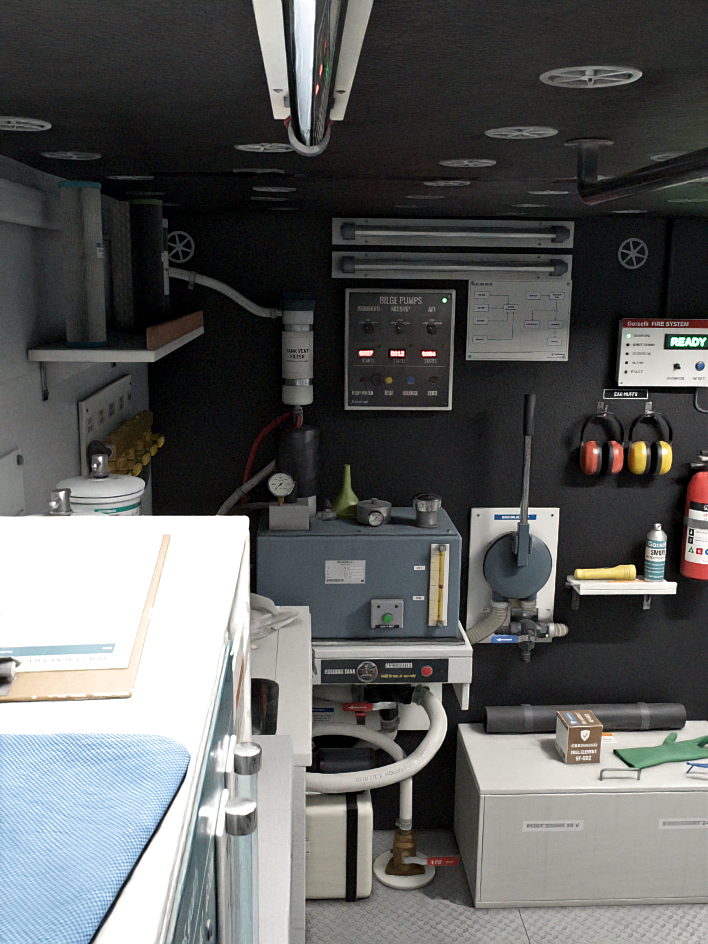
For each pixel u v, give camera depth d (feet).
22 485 4.516
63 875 1.122
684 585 8.944
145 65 2.376
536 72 2.453
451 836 9.220
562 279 8.268
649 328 8.264
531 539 8.337
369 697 8.694
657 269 8.327
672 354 8.322
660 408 8.574
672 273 8.339
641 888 8.209
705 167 2.499
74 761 1.390
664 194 5.957
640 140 3.607
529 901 8.180
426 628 7.820
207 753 1.566
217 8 1.902
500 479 8.641
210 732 1.638
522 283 8.272
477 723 9.106
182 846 1.294
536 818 8.015
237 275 8.142
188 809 1.375
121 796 1.297
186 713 1.585
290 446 7.960
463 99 2.785
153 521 2.807
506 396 8.485
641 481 8.714
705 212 7.334
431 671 7.744
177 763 1.369
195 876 1.352
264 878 3.834
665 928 7.952
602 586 8.452
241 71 2.446
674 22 1.945
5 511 4.259
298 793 5.222
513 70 2.398
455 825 9.211
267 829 4.172
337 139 3.659
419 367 8.230
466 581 8.821
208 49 2.218
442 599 7.758
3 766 1.382
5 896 1.094
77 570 2.284
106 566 2.319
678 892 8.236
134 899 1.113
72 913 1.044
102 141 3.797
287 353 8.003
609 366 8.472
